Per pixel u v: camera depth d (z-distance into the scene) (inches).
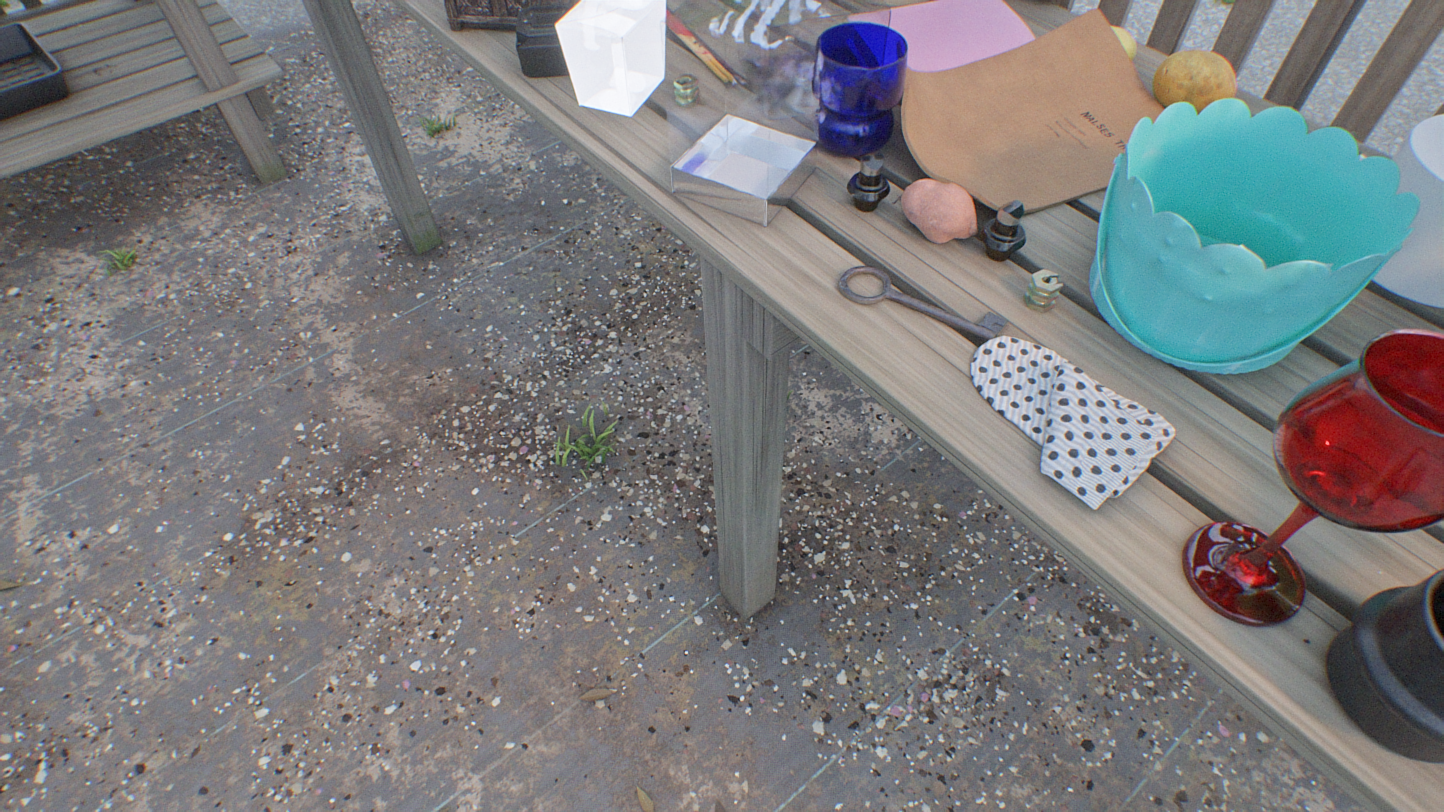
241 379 64.24
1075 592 52.76
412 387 63.56
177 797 45.95
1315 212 25.65
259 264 72.17
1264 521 21.96
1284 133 25.28
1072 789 45.66
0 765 47.14
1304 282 21.46
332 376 64.32
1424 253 25.76
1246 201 27.18
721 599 52.77
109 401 63.06
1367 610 18.33
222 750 47.44
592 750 47.24
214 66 70.16
